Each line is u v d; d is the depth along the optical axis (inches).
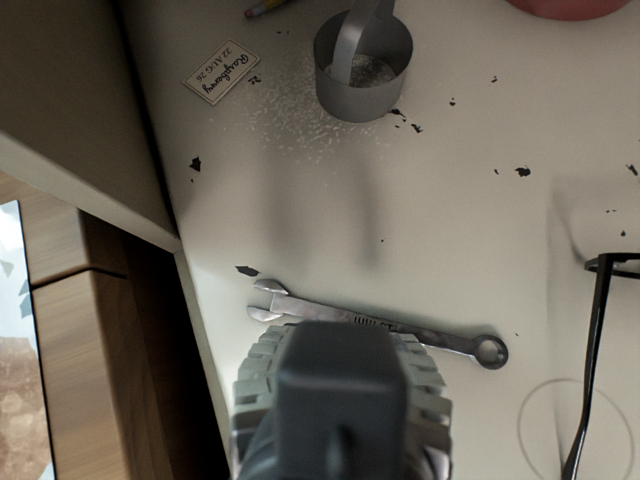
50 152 5.11
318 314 8.04
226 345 8.24
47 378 6.56
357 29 7.16
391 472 2.02
